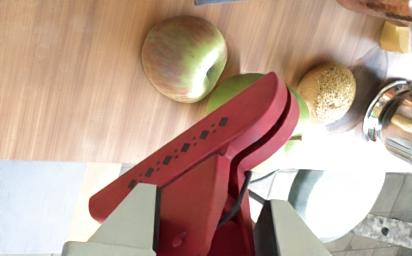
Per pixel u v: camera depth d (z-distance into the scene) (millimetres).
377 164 720
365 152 696
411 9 473
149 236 164
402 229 1964
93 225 1486
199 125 219
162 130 522
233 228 196
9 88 430
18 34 417
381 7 508
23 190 1223
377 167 723
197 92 444
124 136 503
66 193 1283
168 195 199
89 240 158
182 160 210
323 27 572
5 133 444
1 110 434
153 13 467
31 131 455
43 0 416
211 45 432
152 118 510
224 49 449
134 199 175
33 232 1281
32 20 418
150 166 223
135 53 474
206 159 202
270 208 185
